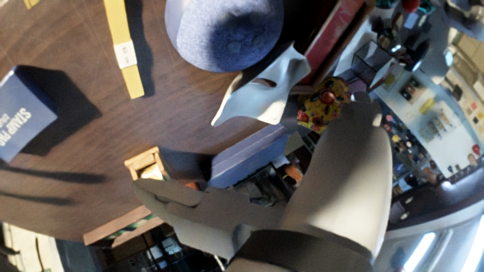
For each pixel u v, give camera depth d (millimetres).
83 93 159
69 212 279
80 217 313
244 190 1834
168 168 352
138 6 133
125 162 276
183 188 98
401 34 509
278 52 154
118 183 309
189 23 112
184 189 97
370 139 73
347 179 60
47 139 161
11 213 168
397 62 756
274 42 142
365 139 73
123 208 389
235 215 81
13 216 175
